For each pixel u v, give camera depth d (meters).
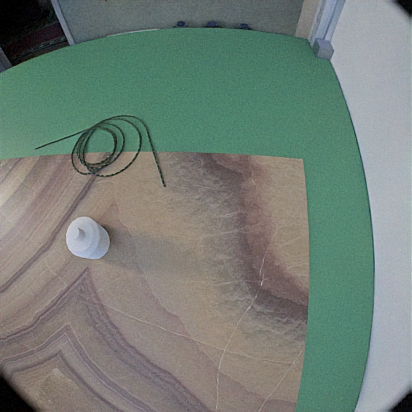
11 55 1.832
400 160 0.260
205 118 0.385
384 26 0.222
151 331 0.288
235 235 0.328
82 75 0.429
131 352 0.277
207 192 0.346
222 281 0.310
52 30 1.899
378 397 0.196
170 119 0.385
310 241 0.327
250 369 0.272
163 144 0.370
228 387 0.263
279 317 0.294
